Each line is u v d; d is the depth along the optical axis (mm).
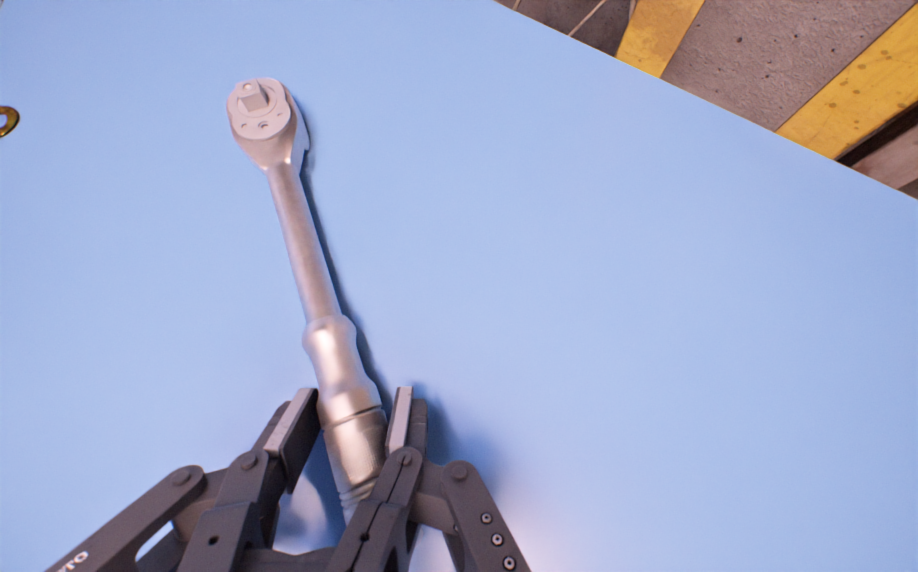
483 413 179
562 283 201
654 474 169
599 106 244
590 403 180
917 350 188
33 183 225
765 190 221
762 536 161
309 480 169
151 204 219
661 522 163
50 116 242
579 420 177
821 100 295
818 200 219
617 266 205
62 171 227
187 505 116
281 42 265
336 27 270
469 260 206
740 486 168
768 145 232
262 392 182
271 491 128
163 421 178
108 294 200
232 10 276
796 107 312
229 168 228
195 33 268
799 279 202
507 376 185
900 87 261
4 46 264
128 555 101
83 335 192
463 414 178
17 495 167
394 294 199
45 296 200
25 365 187
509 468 170
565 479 169
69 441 175
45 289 201
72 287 201
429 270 204
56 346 190
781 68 300
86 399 181
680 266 204
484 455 172
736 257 206
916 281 201
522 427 176
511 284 201
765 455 172
